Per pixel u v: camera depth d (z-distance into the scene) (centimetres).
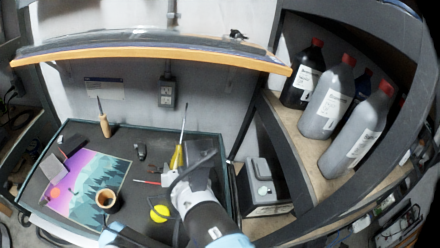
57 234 31.5
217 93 56.6
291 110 41.2
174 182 19.7
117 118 68.0
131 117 67.0
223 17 39.9
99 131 60.9
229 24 41.1
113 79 55.9
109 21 42.5
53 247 79.2
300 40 39.7
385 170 6.9
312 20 32.0
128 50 28.6
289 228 23.2
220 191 44.7
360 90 30.8
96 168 47.7
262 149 73.5
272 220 52.3
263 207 45.4
